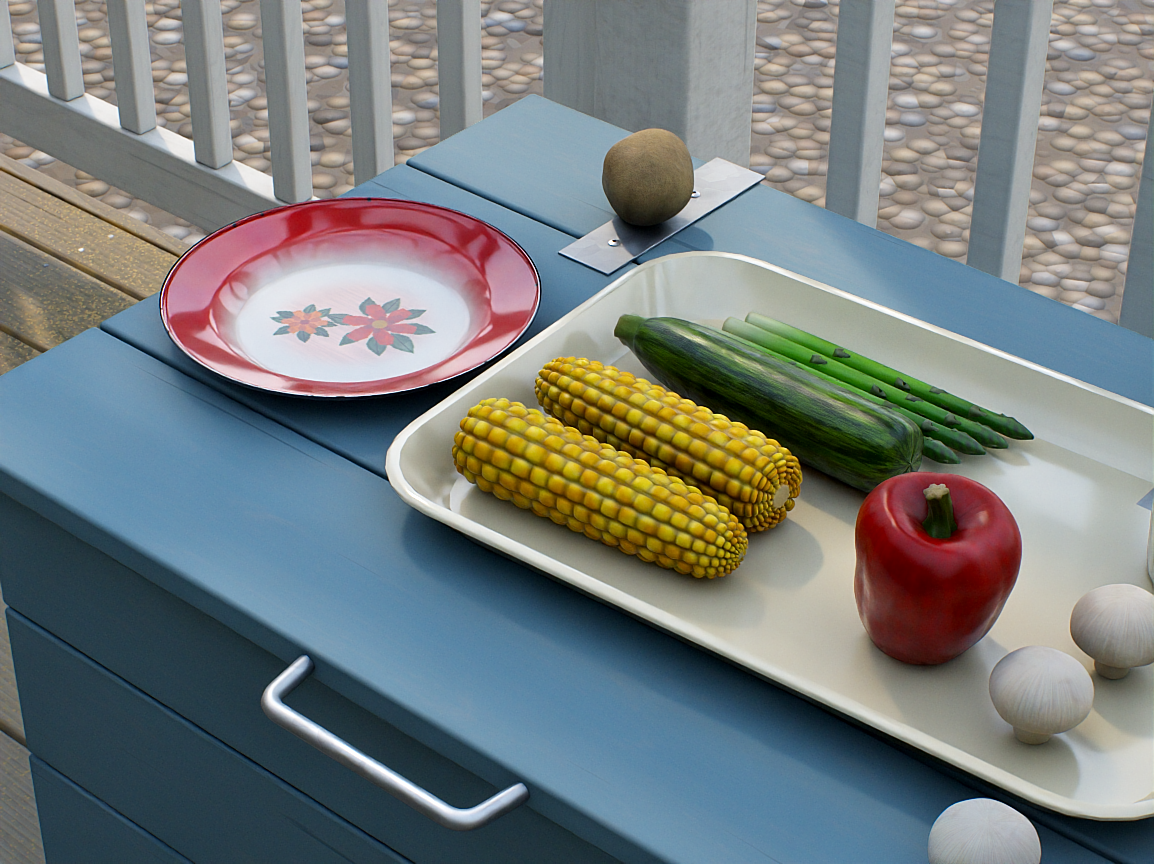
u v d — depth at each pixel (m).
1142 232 1.653
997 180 1.714
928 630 1.158
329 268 1.500
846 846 1.100
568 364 1.341
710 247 1.528
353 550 1.274
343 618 1.229
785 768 1.141
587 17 1.896
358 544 1.278
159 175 2.367
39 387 1.396
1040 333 1.449
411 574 1.258
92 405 1.381
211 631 1.313
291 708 1.294
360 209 1.522
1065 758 1.145
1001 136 1.695
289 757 1.318
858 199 1.806
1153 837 1.105
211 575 1.256
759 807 1.120
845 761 1.145
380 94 2.122
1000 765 1.141
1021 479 1.326
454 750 1.165
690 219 1.552
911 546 1.143
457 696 1.181
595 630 1.222
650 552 1.243
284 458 1.341
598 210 1.565
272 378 1.373
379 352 1.424
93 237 2.565
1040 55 1.667
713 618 1.228
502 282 1.459
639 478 1.247
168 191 2.368
